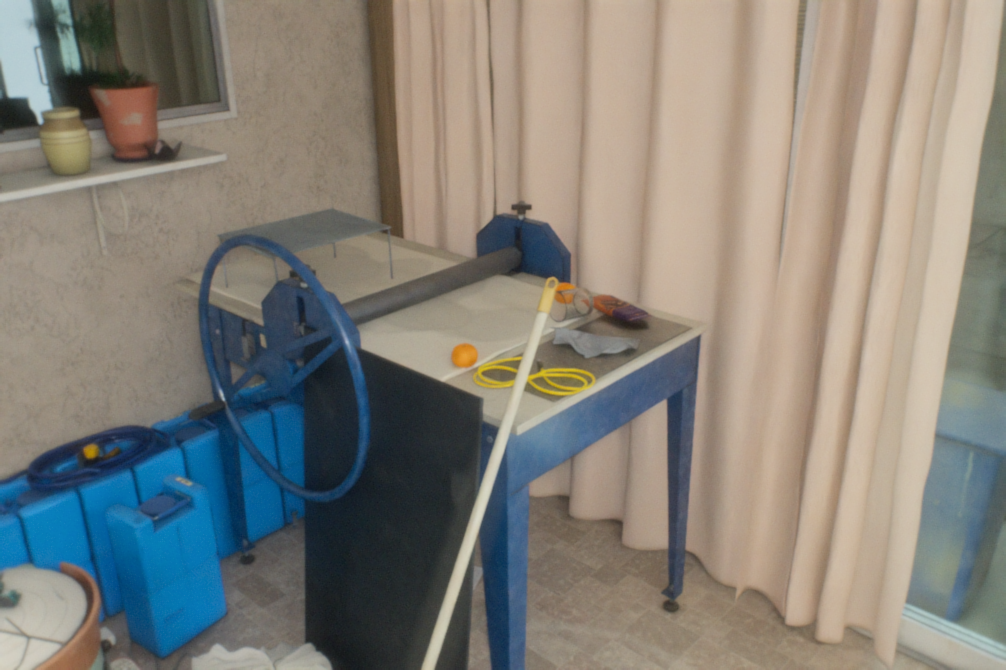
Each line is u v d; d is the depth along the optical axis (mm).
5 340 2554
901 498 2225
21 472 2555
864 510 2313
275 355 2128
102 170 2462
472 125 2904
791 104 2167
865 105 1980
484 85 2806
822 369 2239
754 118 2194
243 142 2945
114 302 2759
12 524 2367
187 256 2899
